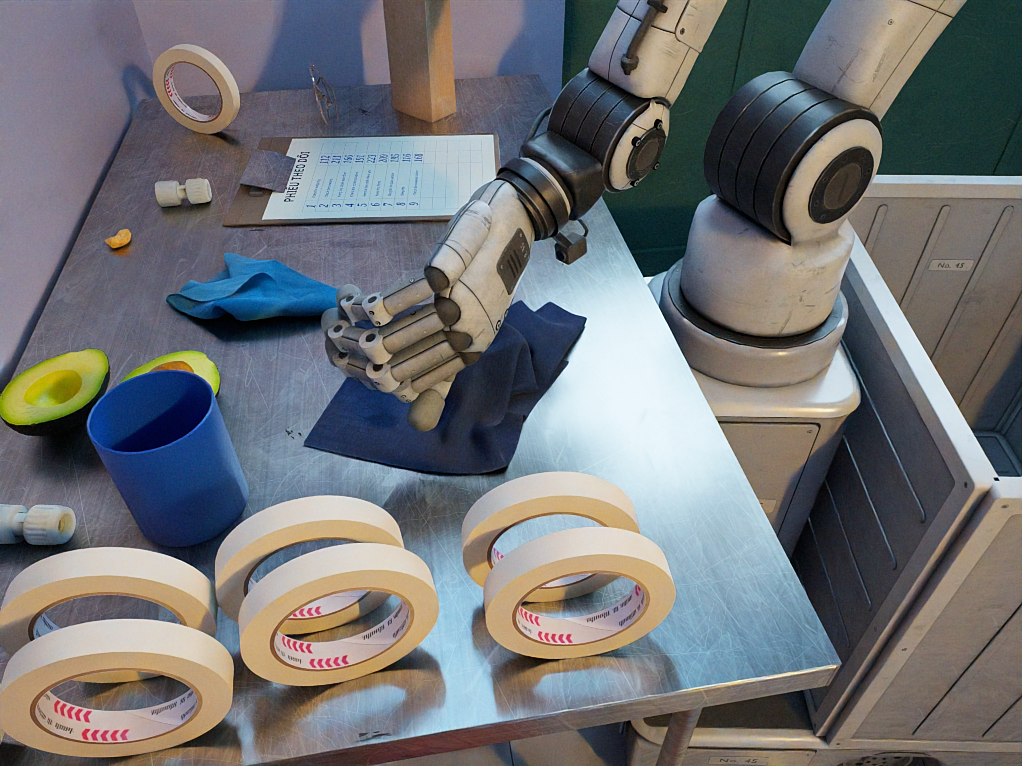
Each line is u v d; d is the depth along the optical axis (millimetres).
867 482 842
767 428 793
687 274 802
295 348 705
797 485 858
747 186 697
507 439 619
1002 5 1686
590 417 639
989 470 647
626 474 593
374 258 816
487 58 1350
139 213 884
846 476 897
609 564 414
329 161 974
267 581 405
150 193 919
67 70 921
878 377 819
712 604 510
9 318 722
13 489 581
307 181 935
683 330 801
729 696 483
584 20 1555
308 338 716
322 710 457
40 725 395
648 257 1967
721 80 1692
